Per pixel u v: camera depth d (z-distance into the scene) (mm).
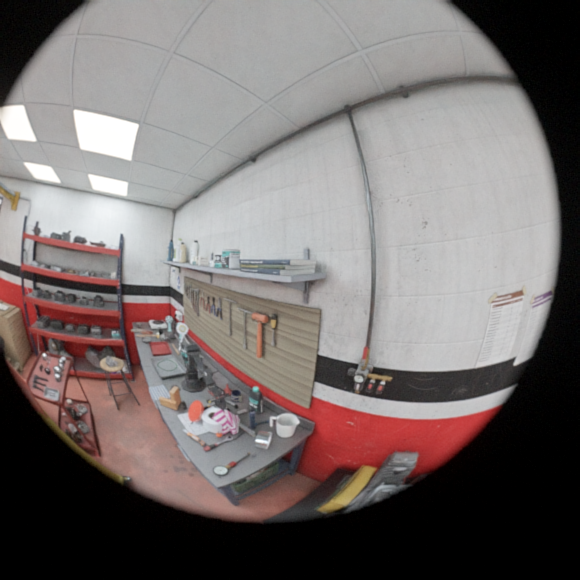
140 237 2426
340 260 774
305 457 520
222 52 509
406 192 585
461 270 380
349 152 797
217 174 1731
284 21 357
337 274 773
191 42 423
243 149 1318
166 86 646
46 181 1139
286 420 664
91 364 1214
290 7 285
